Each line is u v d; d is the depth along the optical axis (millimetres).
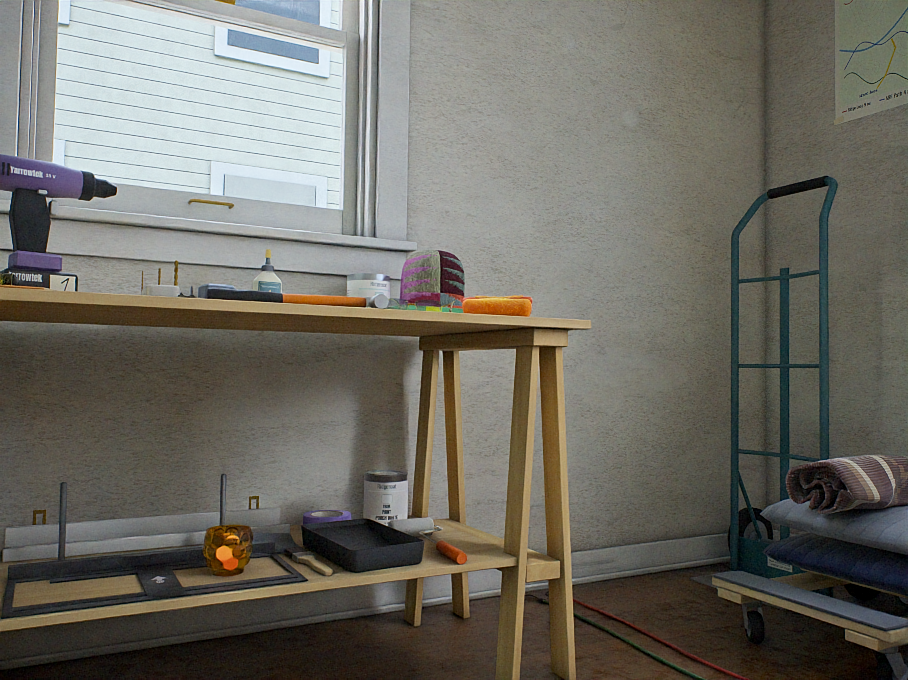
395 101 2110
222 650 1755
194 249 1847
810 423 2638
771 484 2771
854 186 2523
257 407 1921
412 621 1946
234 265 1892
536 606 2119
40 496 1689
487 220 2261
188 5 1932
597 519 2420
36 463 1687
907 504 1819
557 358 1612
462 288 1944
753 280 2490
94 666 1651
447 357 2044
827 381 2226
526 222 2327
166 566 1437
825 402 2222
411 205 2143
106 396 1758
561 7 2415
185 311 1268
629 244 2518
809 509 1865
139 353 1794
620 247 2500
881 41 2456
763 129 2845
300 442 1971
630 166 2531
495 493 2244
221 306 1249
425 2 2185
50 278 1259
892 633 1502
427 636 1867
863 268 2485
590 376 2424
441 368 2172
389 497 1834
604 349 2455
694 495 2621
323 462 1999
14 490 1665
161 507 1807
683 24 2666
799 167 2711
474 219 2240
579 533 2385
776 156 2799
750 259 2790
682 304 2623
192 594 1265
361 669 1655
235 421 1895
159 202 1885
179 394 1834
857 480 1694
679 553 2559
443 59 2207
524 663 1702
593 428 2424
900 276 2376
